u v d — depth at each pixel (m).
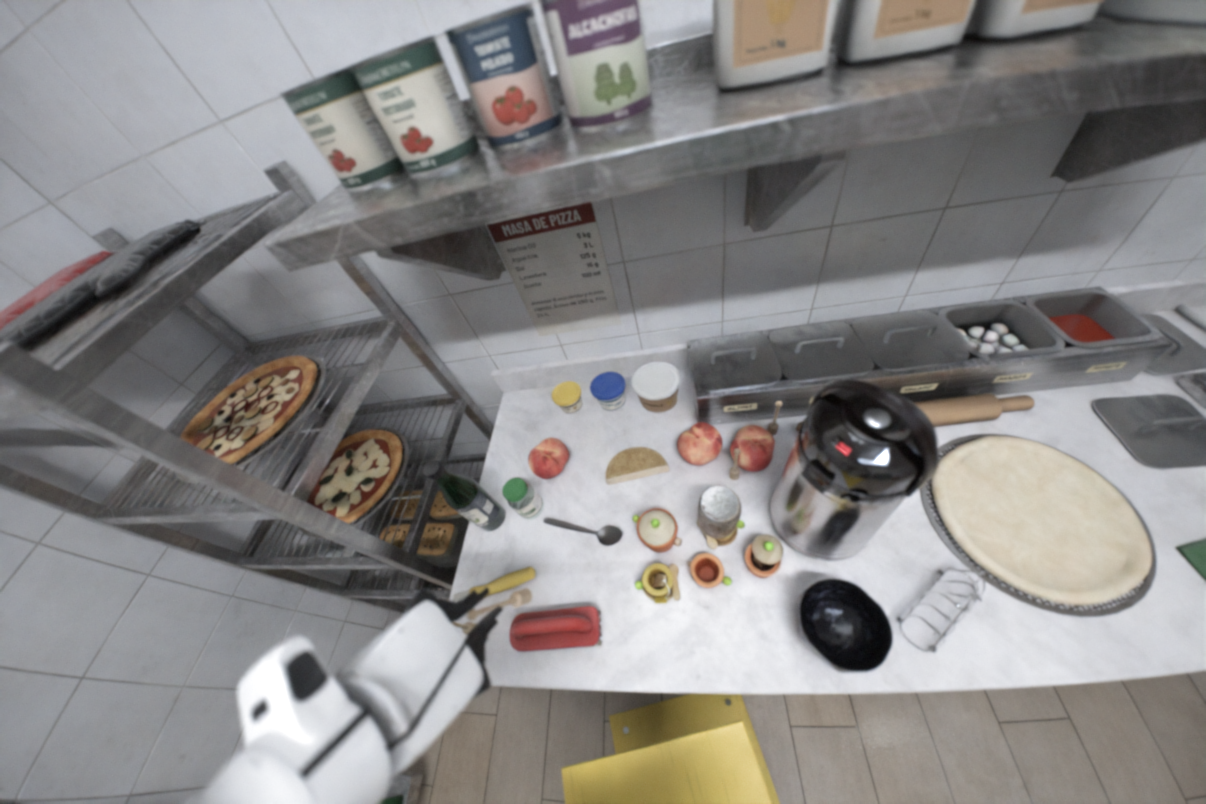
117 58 0.487
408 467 1.430
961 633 0.519
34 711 0.550
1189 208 0.612
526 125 0.417
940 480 0.646
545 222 0.691
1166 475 0.574
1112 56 0.270
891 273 0.756
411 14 0.468
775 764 1.051
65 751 0.575
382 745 0.235
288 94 0.392
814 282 0.780
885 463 0.397
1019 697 1.013
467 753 1.220
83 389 0.349
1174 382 0.667
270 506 0.522
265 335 0.936
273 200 0.592
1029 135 0.549
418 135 0.407
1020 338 0.736
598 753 1.154
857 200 0.645
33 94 0.511
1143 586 0.493
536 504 0.767
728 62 0.375
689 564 0.641
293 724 0.214
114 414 0.371
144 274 0.494
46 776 0.542
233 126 0.567
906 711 1.058
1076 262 0.714
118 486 0.673
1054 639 0.487
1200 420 0.581
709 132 0.326
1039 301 0.736
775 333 0.829
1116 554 0.522
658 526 0.640
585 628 0.583
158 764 0.701
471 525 0.812
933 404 0.702
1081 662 0.464
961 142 0.564
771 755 1.066
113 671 0.667
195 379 0.886
